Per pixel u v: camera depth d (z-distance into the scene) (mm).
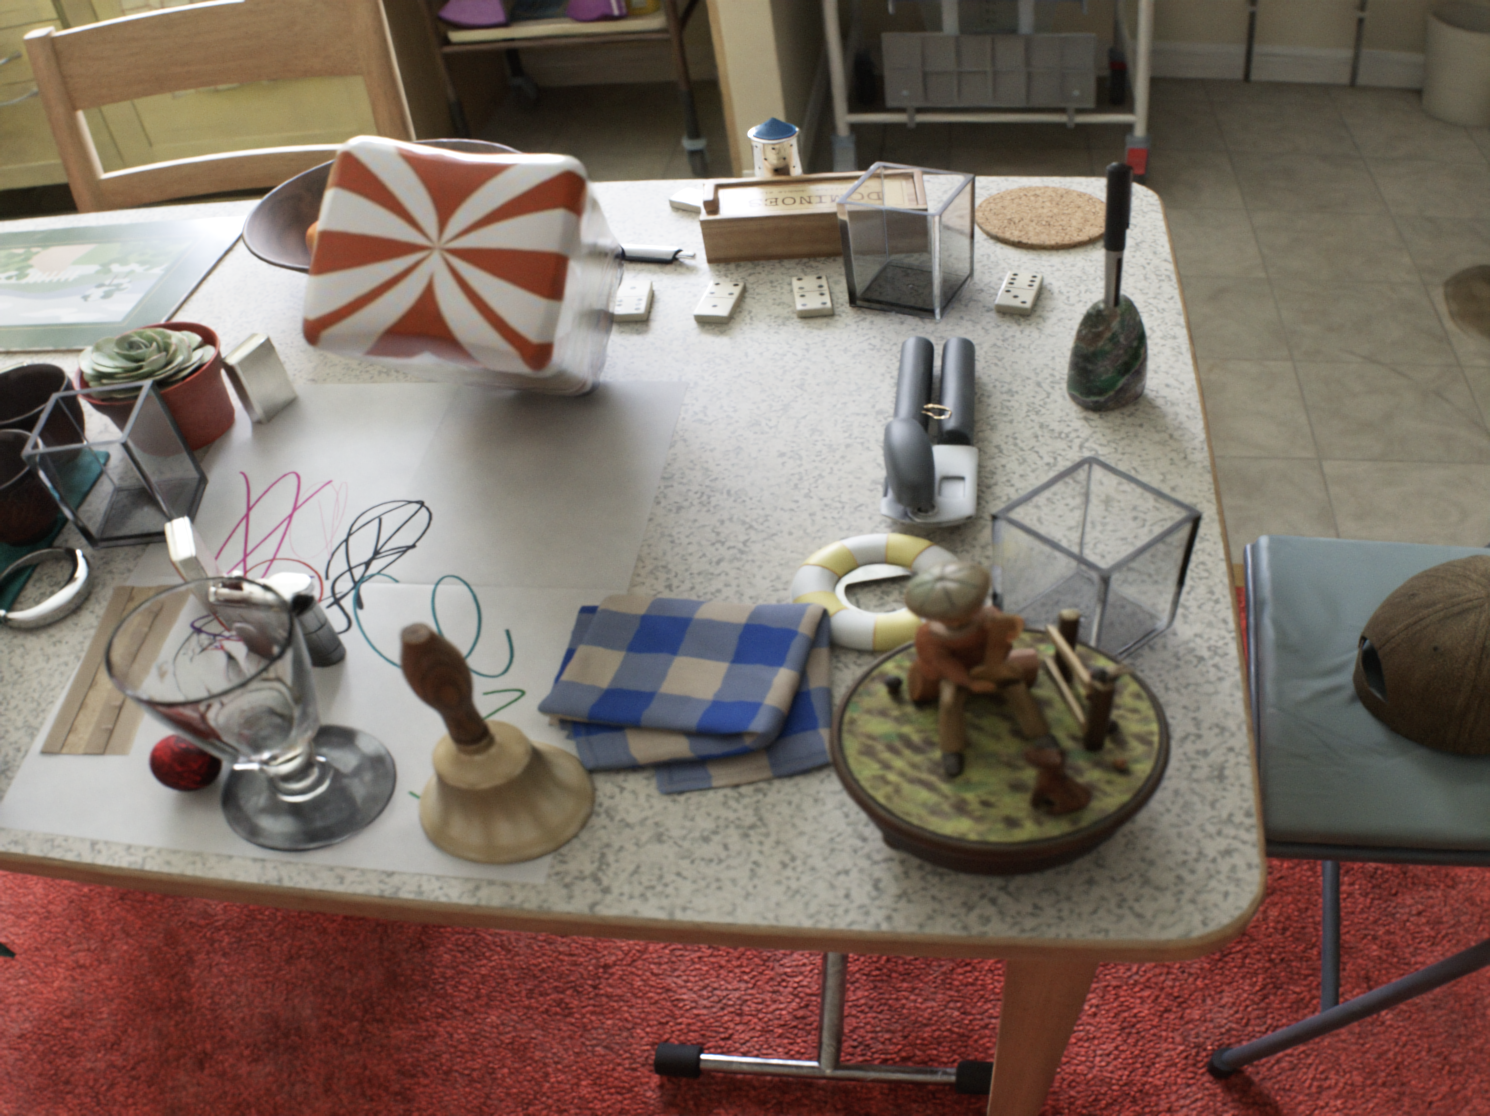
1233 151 2485
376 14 1308
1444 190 2335
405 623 770
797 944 611
